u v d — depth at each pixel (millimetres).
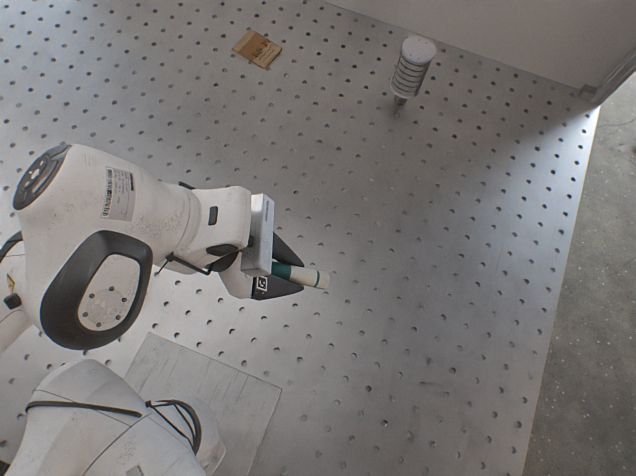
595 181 2143
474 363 973
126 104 1149
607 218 2080
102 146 1106
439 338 987
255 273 499
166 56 1206
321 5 1292
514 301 1024
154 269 1008
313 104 1186
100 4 1254
